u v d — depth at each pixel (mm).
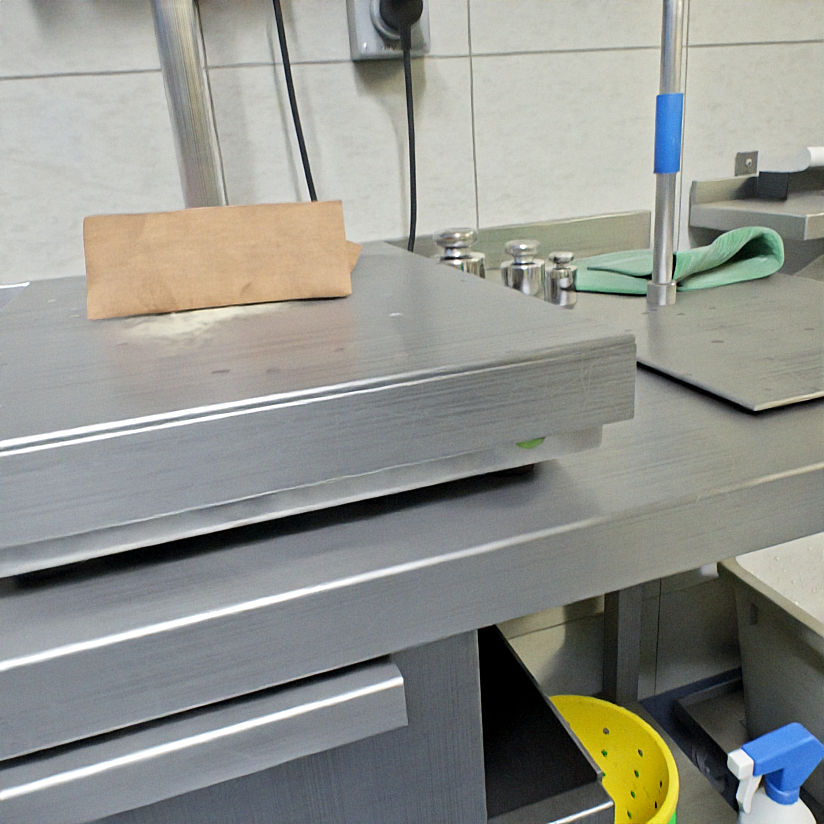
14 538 258
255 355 327
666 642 1215
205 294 421
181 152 639
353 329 359
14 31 682
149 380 302
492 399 302
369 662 310
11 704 253
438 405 295
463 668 351
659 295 624
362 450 291
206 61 741
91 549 278
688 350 499
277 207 430
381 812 363
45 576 296
